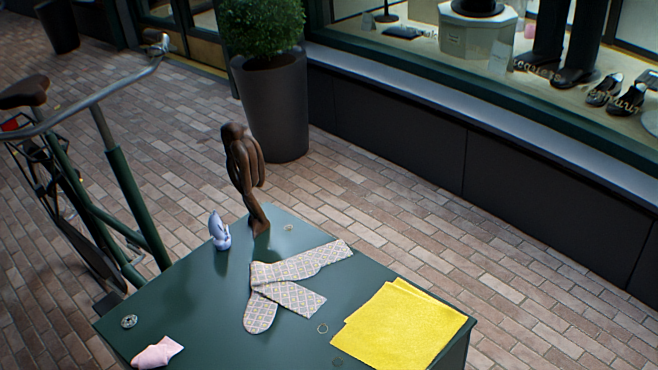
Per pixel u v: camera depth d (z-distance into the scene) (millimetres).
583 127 1836
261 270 1159
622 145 1760
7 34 5353
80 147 2974
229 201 2471
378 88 2354
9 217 2570
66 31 4132
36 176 1924
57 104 3480
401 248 2207
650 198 1677
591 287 2037
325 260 1184
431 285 2068
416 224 2297
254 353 1038
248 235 1256
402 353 1019
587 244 2020
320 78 2558
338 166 2603
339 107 2606
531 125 1957
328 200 2430
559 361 1828
